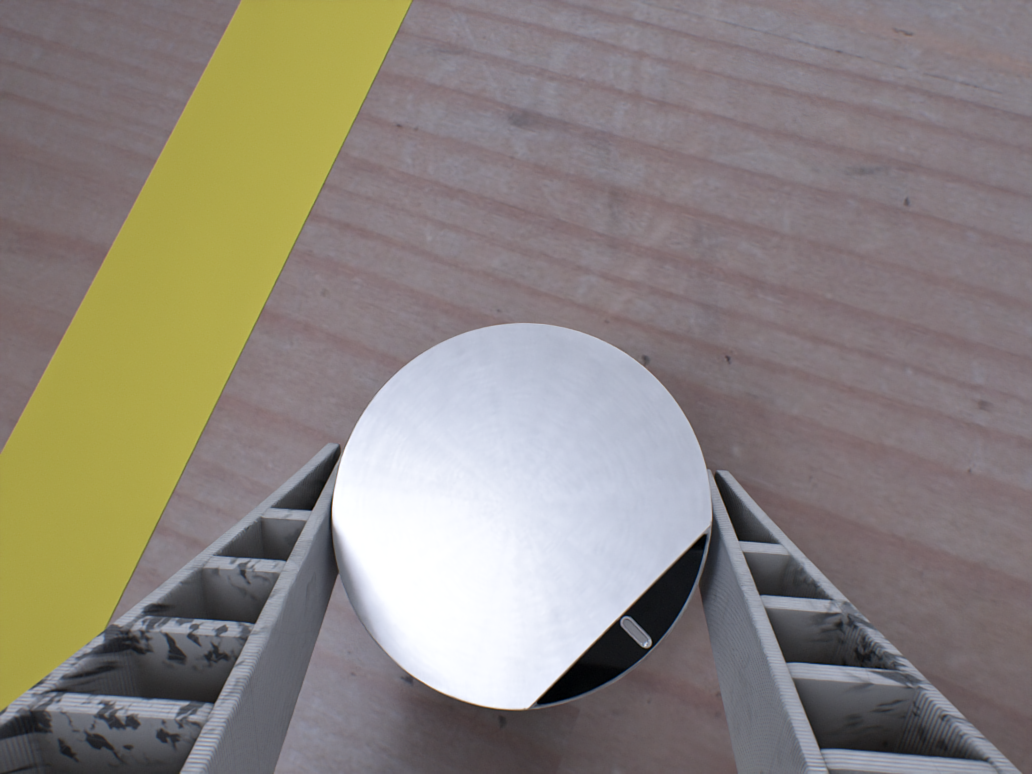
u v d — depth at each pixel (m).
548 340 0.095
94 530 0.137
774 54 0.140
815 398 0.126
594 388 0.093
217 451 0.137
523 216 0.140
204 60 0.156
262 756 0.075
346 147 0.148
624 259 0.135
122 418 0.141
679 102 0.141
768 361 0.128
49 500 0.139
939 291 0.127
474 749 0.121
